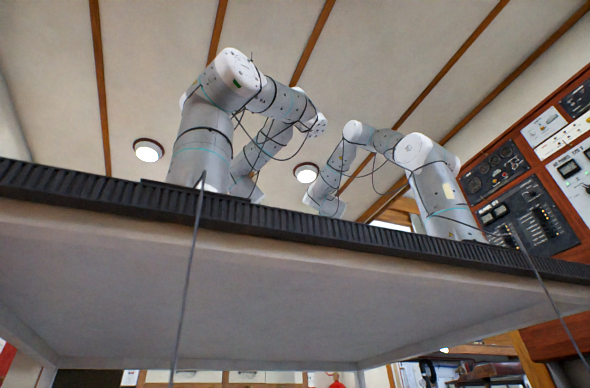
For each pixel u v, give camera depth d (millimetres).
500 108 1764
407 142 994
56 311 835
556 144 1356
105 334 1047
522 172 1469
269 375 1913
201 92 747
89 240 450
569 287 764
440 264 647
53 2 1364
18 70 1611
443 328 1155
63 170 428
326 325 1057
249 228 492
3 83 1650
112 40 1504
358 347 1390
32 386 1495
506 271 679
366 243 551
